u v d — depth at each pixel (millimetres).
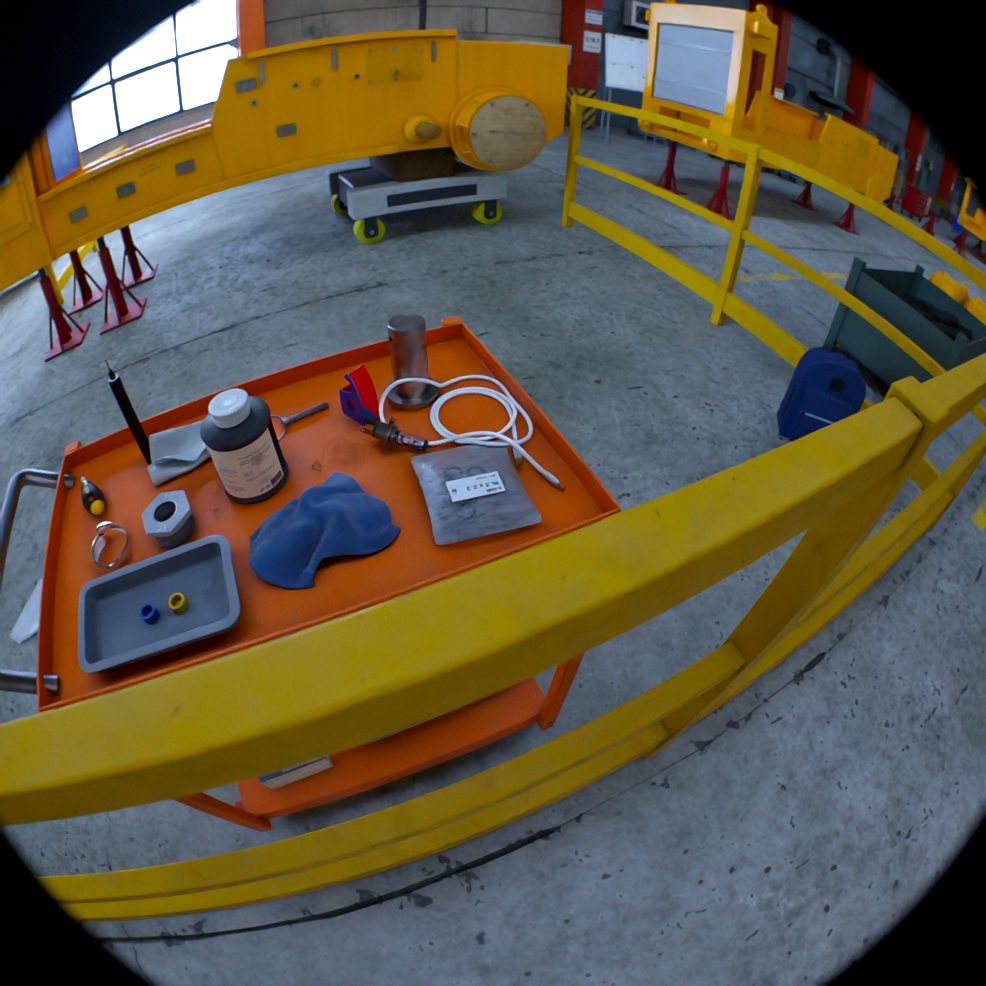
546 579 247
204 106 5533
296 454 659
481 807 595
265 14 4703
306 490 564
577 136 2970
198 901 709
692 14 2813
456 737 1016
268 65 1952
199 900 712
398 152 2901
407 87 2433
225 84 1921
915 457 381
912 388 372
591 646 279
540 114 2701
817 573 543
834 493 317
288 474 635
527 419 701
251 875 495
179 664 458
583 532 266
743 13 2377
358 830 556
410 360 667
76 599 495
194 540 563
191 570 529
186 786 204
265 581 531
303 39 5393
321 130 2444
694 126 2056
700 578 286
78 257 2796
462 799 592
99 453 657
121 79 4306
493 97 2515
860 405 1740
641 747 997
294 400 735
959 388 411
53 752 166
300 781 929
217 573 530
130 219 2223
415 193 3083
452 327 820
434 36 2197
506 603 238
